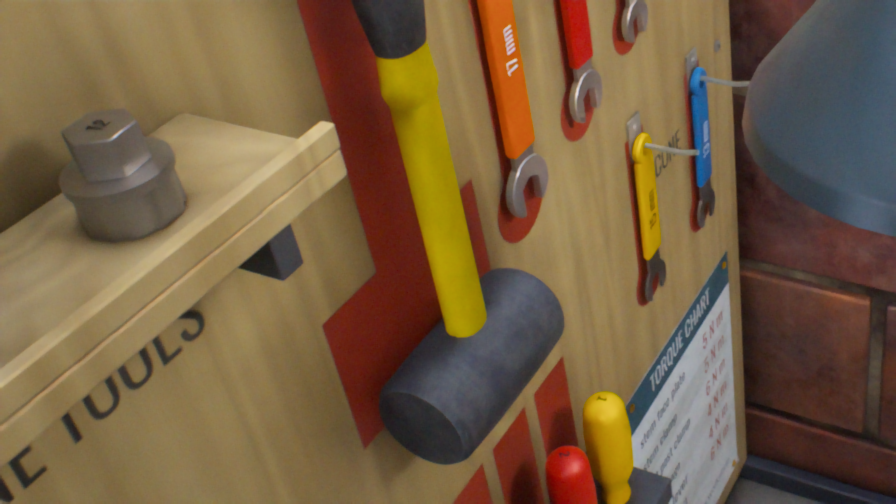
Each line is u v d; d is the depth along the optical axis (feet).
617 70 2.418
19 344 1.007
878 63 1.114
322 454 1.728
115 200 1.093
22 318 1.037
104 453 1.337
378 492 1.891
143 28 1.268
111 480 1.355
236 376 1.519
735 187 3.309
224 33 1.379
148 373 1.373
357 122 1.646
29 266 1.102
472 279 1.791
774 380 3.848
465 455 1.789
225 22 1.377
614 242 2.583
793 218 3.400
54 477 1.277
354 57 1.611
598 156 2.416
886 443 3.846
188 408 1.448
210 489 1.516
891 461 3.846
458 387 1.762
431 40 1.776
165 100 1.316
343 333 1.715
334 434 1.746
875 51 1.118
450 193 1.683
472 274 1.789
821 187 1.136
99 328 0.998
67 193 1.094
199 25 1.341
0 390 0.919
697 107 2.821
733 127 3.187
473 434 1.769
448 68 1.834
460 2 1.828
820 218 3.356
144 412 1.381
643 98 2.573
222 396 1.501
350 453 1.795
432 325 1.941
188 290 1.086
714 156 3.089
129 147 1.103
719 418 3.609
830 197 1.132
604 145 2.433
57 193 1.207
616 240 2.592
